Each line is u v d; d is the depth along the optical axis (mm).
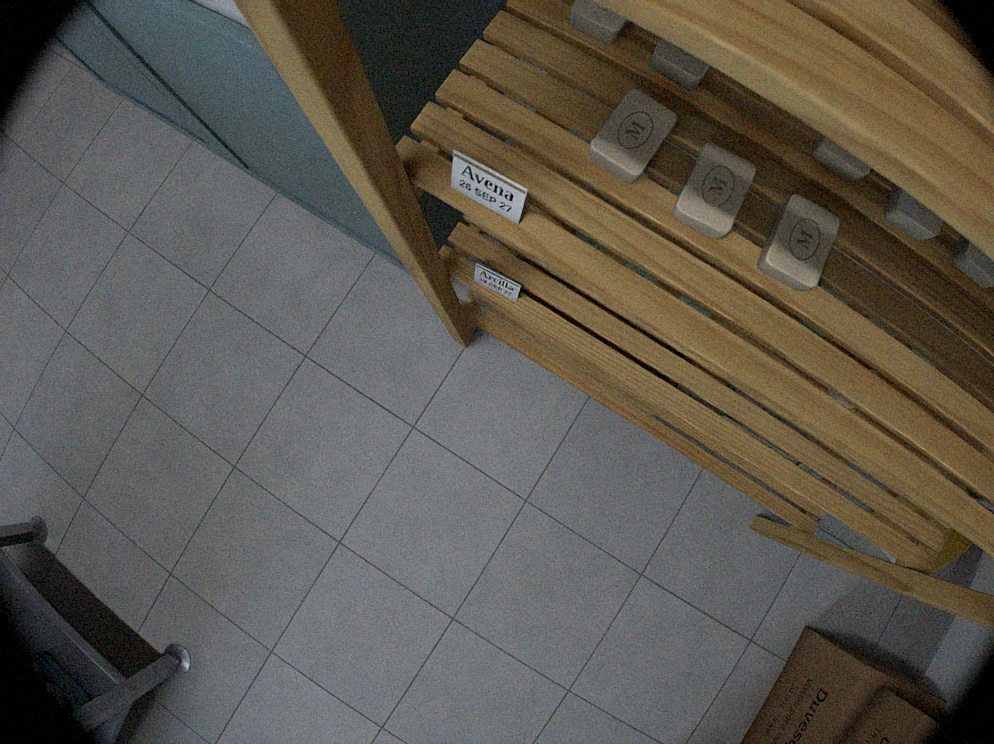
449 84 448
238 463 1192
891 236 435
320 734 1110
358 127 321
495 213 432
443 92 447
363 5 435
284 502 1180
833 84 145
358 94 299
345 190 802
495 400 1211
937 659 1040
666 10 148
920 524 668
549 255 427
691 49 155
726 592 1153
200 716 1111
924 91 152
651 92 447
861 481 676
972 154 142
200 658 1131
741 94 450
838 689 931
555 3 460
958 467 404
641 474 1188
